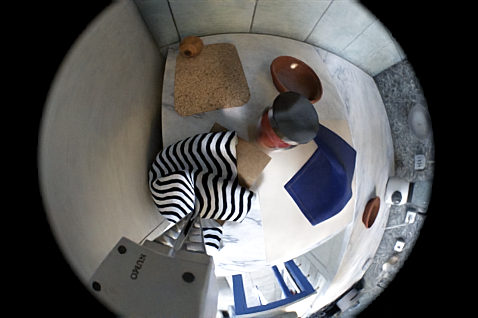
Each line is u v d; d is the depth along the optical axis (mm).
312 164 213
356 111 241
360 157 234
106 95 79
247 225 203
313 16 119
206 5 112
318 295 279
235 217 168
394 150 272
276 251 203
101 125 78
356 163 231
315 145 217
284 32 212
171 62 204
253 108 212
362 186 232
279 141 140
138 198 136
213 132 188
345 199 188
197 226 105
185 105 199
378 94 282
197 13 131
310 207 207
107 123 89
